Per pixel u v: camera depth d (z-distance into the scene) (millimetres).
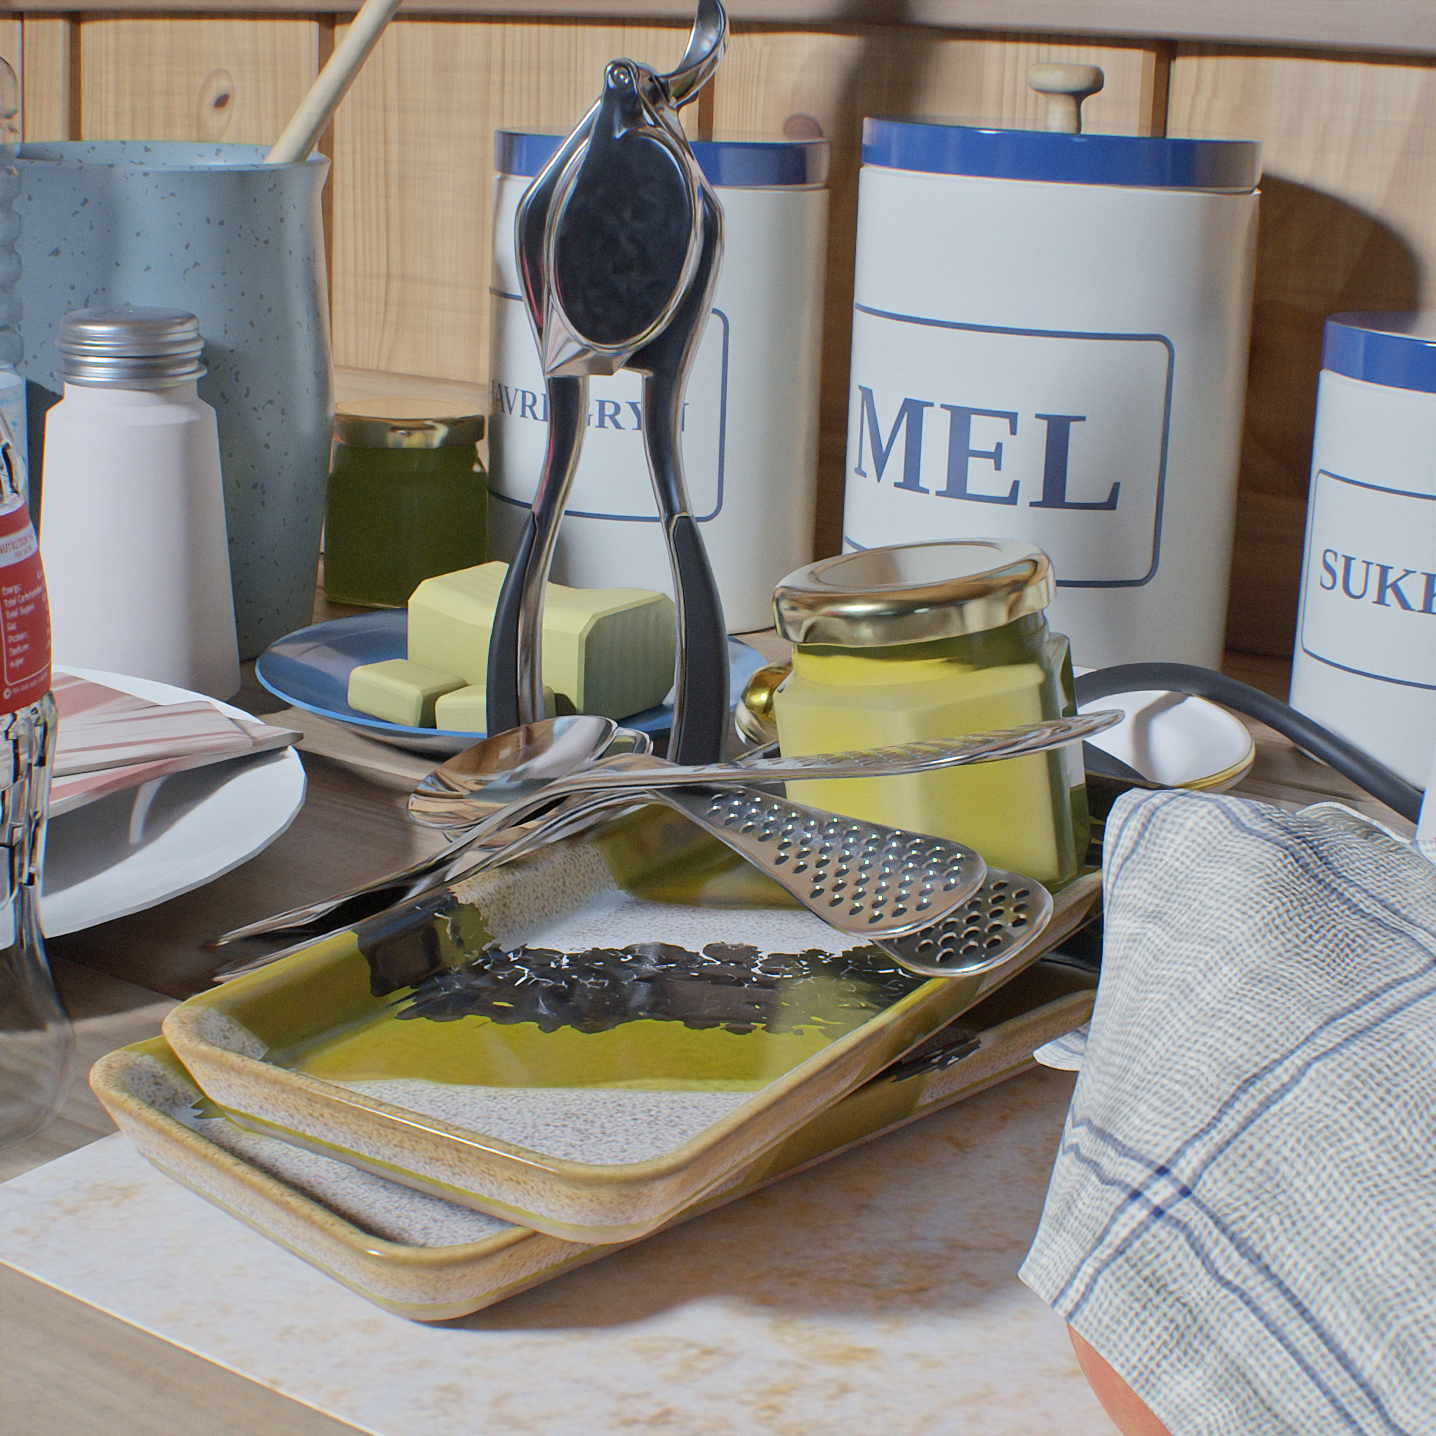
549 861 452
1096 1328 276
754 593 768
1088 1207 288
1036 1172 409
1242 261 672
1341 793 630
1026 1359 350
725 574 760
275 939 453
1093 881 448
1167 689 626
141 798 566
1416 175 722
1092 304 650
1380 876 312
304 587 729
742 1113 347
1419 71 715
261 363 686
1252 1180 276
